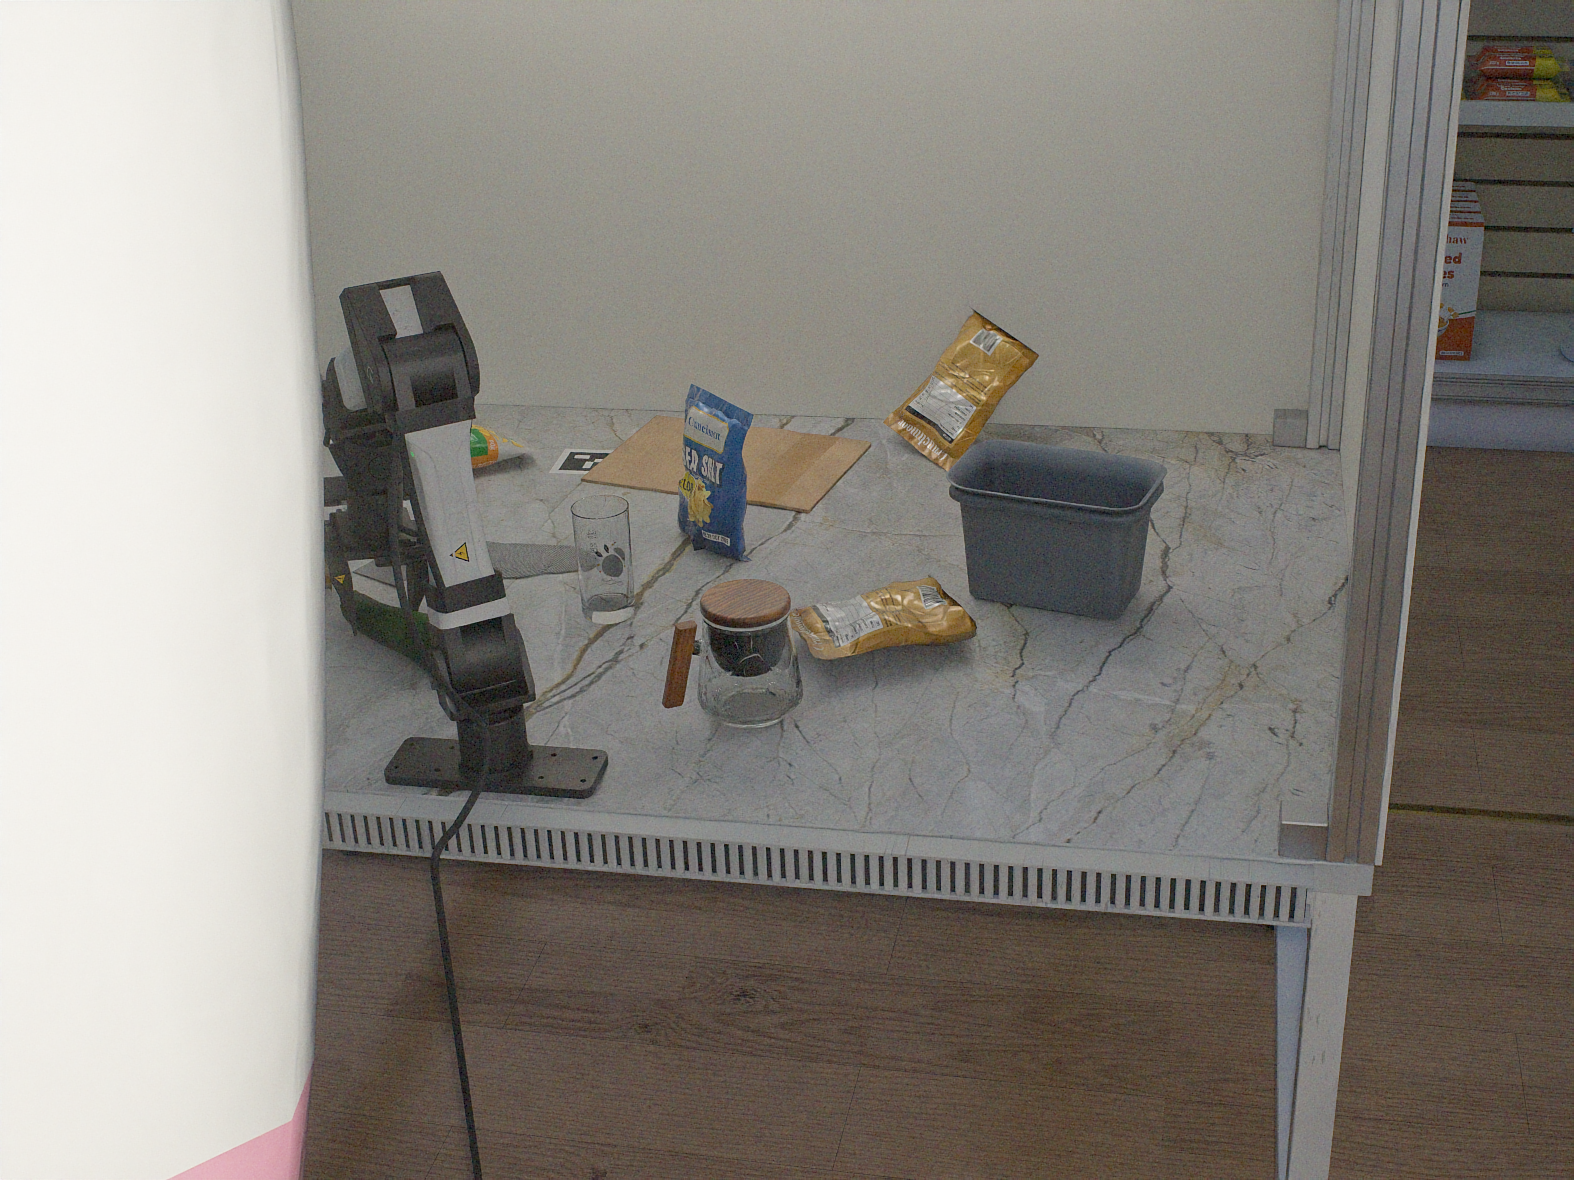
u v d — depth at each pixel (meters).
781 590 2.009
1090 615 2.184
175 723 0.194
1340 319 2.476
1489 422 4.251
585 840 1.888
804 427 2.677
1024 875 1.818
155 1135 0.195
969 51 2.458
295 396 0.216
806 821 1.874
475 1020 2.769
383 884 3.055
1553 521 3.966
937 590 2.169
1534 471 4.170
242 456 0.204
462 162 2.642
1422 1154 2.472
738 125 2.552
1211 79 2.419
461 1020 2.770
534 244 2.674
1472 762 3.229
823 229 2.591
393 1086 2.657
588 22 2.530
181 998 0.198
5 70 0.166
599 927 2.942
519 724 1.930
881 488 2.502
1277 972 2.441
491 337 2.745
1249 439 2.589
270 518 0.211
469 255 2.698
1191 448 2.571
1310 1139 1.934
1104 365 2.601
